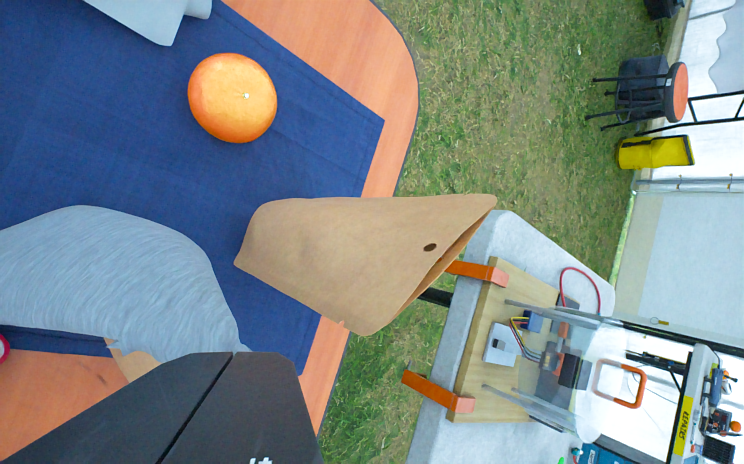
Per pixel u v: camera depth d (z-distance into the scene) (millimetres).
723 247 2615
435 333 1686
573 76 2262
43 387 254
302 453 62
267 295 349
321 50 359
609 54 2559
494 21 1716
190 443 64
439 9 1485
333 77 370
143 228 179
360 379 1428
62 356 258
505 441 674
